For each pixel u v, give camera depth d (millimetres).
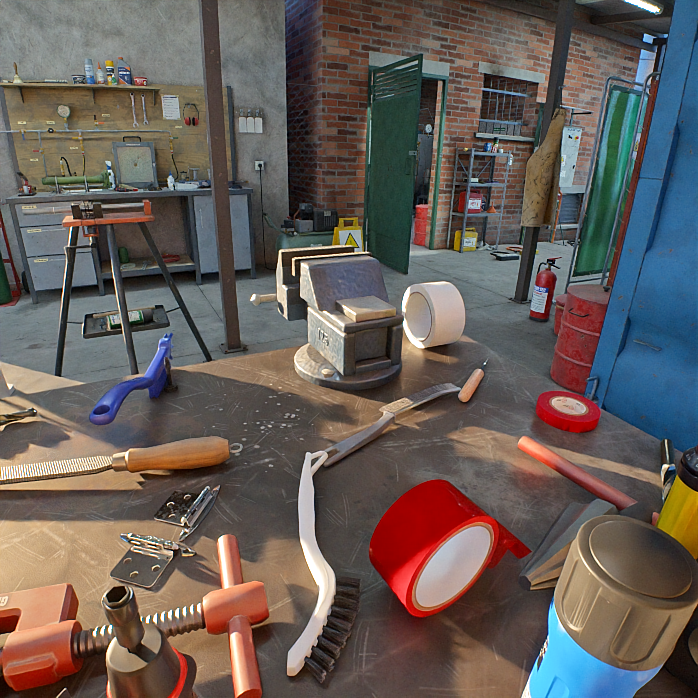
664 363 1674
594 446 485
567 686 157
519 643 281
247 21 3989
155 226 4307
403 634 287
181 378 609
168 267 3974
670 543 147
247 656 250
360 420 525
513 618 298
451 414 542
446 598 303
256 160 4514
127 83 3656
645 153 1563
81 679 250
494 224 6318
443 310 671
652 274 1628
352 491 414
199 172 4279
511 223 6463
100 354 2712
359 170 5073
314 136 4895
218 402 554
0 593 298
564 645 152
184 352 2772
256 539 358
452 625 293
